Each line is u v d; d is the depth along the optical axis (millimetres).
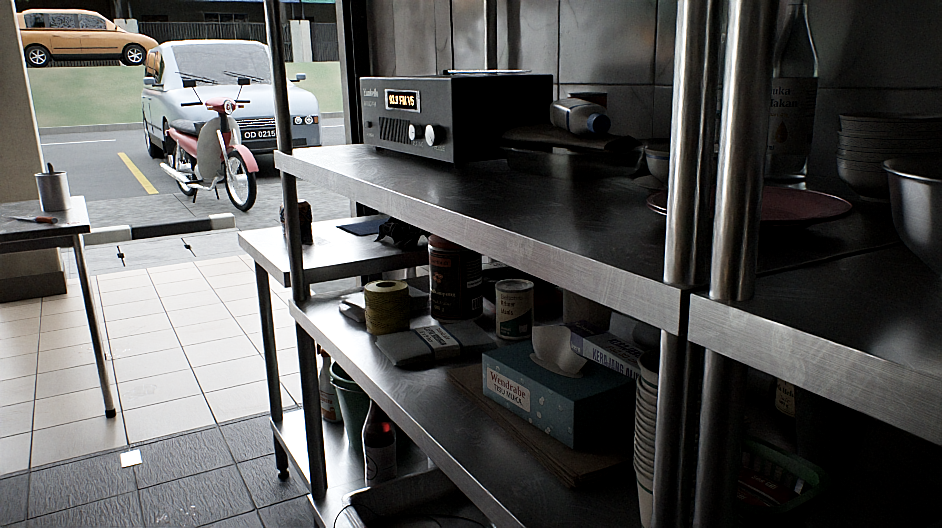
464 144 1192
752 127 484
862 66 990
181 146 7201
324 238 1998
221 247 5362
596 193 958
